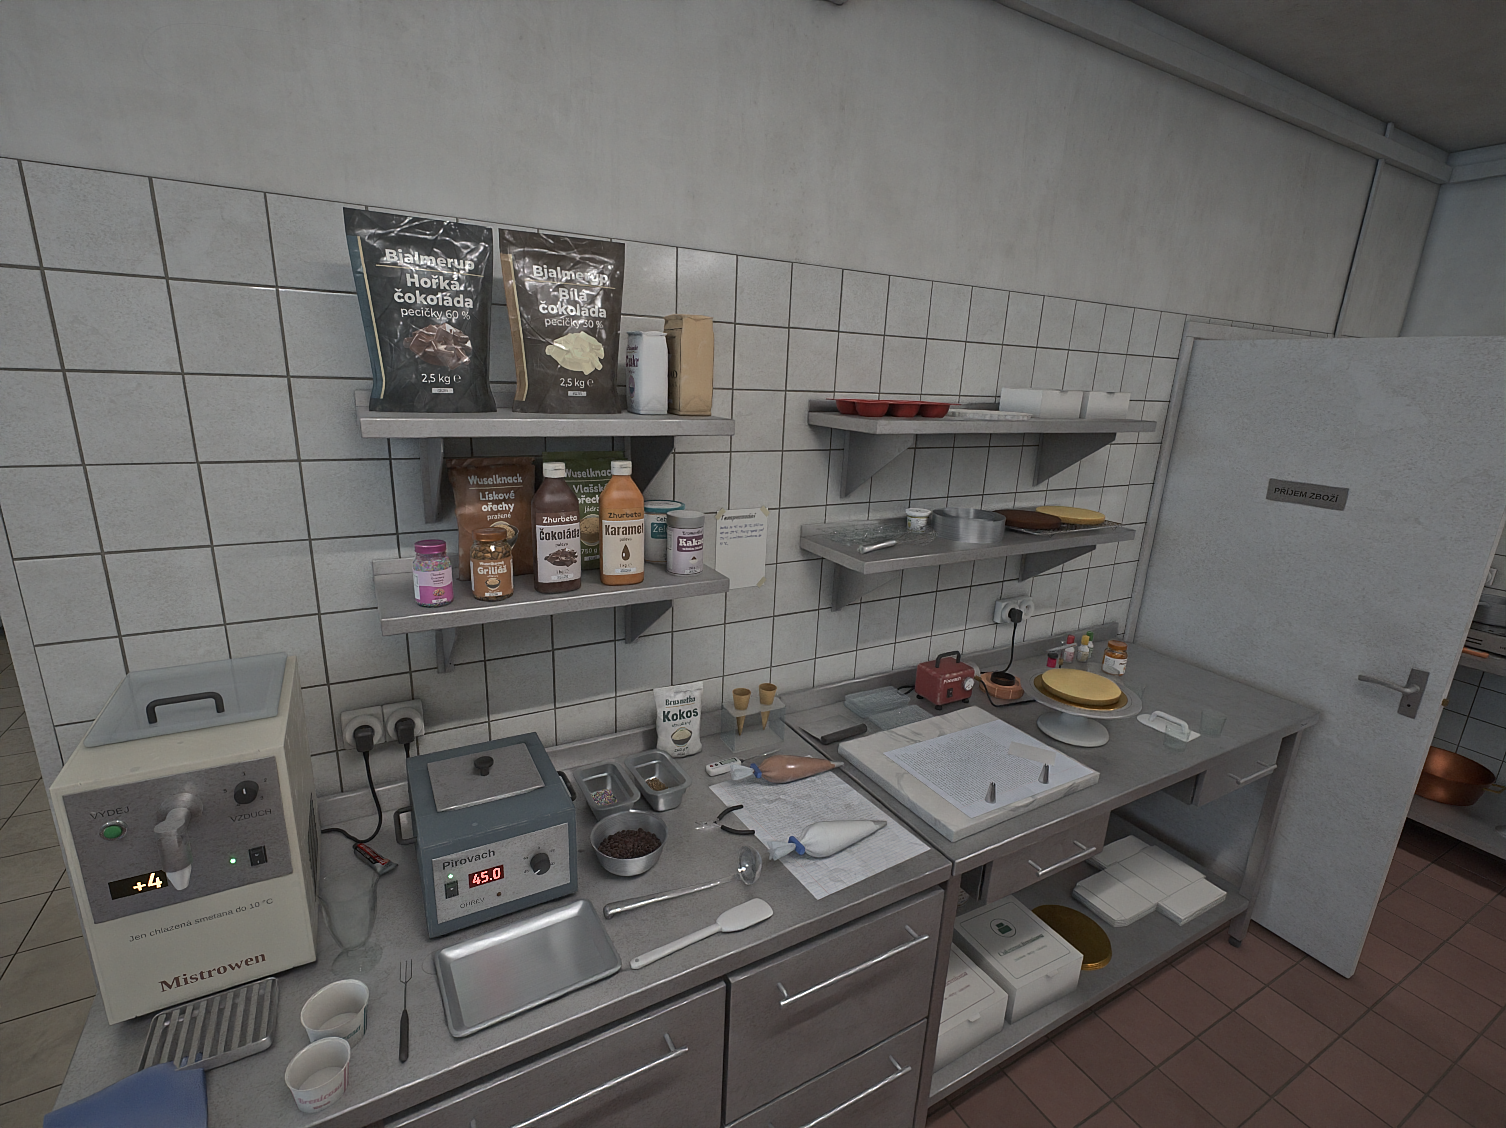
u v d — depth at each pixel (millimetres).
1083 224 2126
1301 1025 2130
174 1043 983
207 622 1288
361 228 1142
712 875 1359
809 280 1714
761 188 1602
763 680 1958
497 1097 1022
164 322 1155
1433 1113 1884
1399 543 2078
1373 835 2201
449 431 1149
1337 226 2815
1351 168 2759
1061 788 1651
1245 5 1990
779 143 1596
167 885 975
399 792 1510
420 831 1158
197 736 1017
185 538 1241
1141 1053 2020
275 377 1247
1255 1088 1931
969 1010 1764
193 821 956
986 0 1765
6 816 2814
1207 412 2507
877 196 1754
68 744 1233
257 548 1297
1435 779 2952
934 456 2060
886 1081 1437
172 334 1163
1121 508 2573
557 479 1293
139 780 930
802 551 1911
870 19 1627
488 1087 1011
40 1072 1836
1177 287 2419
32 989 2069
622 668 1732
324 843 1402
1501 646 2694
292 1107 910
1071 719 1951
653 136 1459
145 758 958
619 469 1347
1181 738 1963
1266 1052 2038
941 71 1754
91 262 1095
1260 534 2396
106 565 1198
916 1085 1574
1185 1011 2161
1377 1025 2141
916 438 2010
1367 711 2184
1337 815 2280
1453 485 1964
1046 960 1927
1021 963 1913
